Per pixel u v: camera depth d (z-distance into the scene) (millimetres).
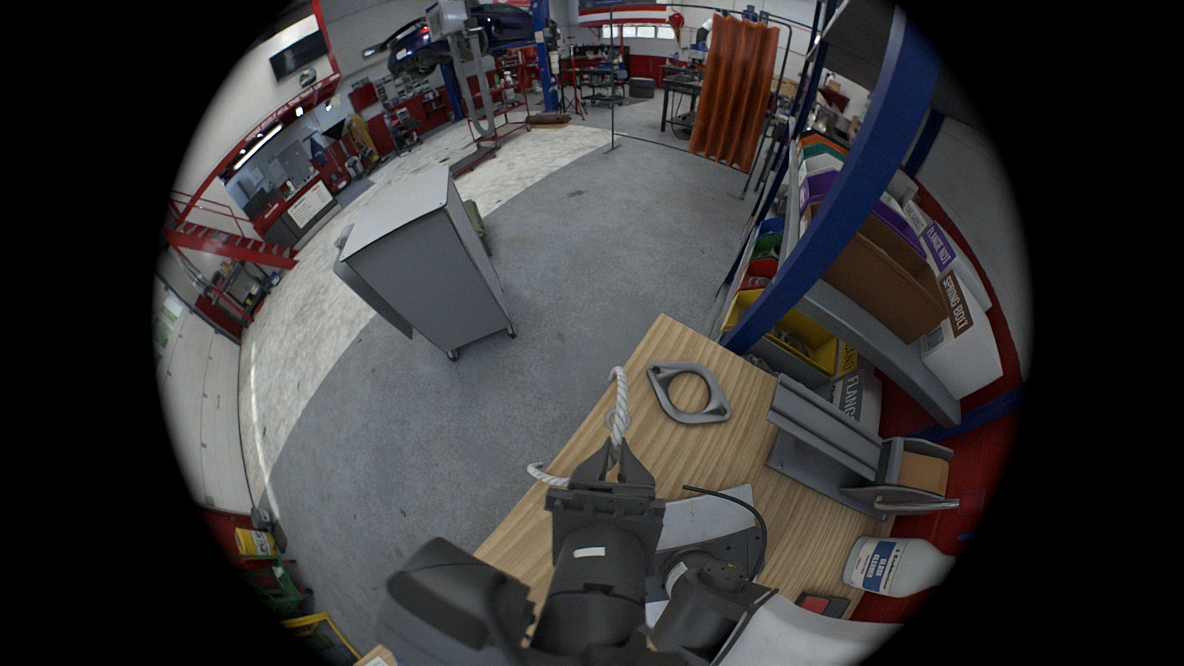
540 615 65
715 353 339
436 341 1147
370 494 863
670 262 1636
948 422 108
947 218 185
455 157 3081
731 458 260
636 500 133
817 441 183
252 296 1712
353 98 2549
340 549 602
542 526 230
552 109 4157
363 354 1349
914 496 84
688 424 290
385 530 762
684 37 4252
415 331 1433
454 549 76
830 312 218
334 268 609
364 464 955
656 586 169
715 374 322
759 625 50
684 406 303
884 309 190
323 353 1357
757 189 2121
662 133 3108
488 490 954
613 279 1573
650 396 313
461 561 69
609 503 135
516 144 3053
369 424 1092
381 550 685
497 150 2765
